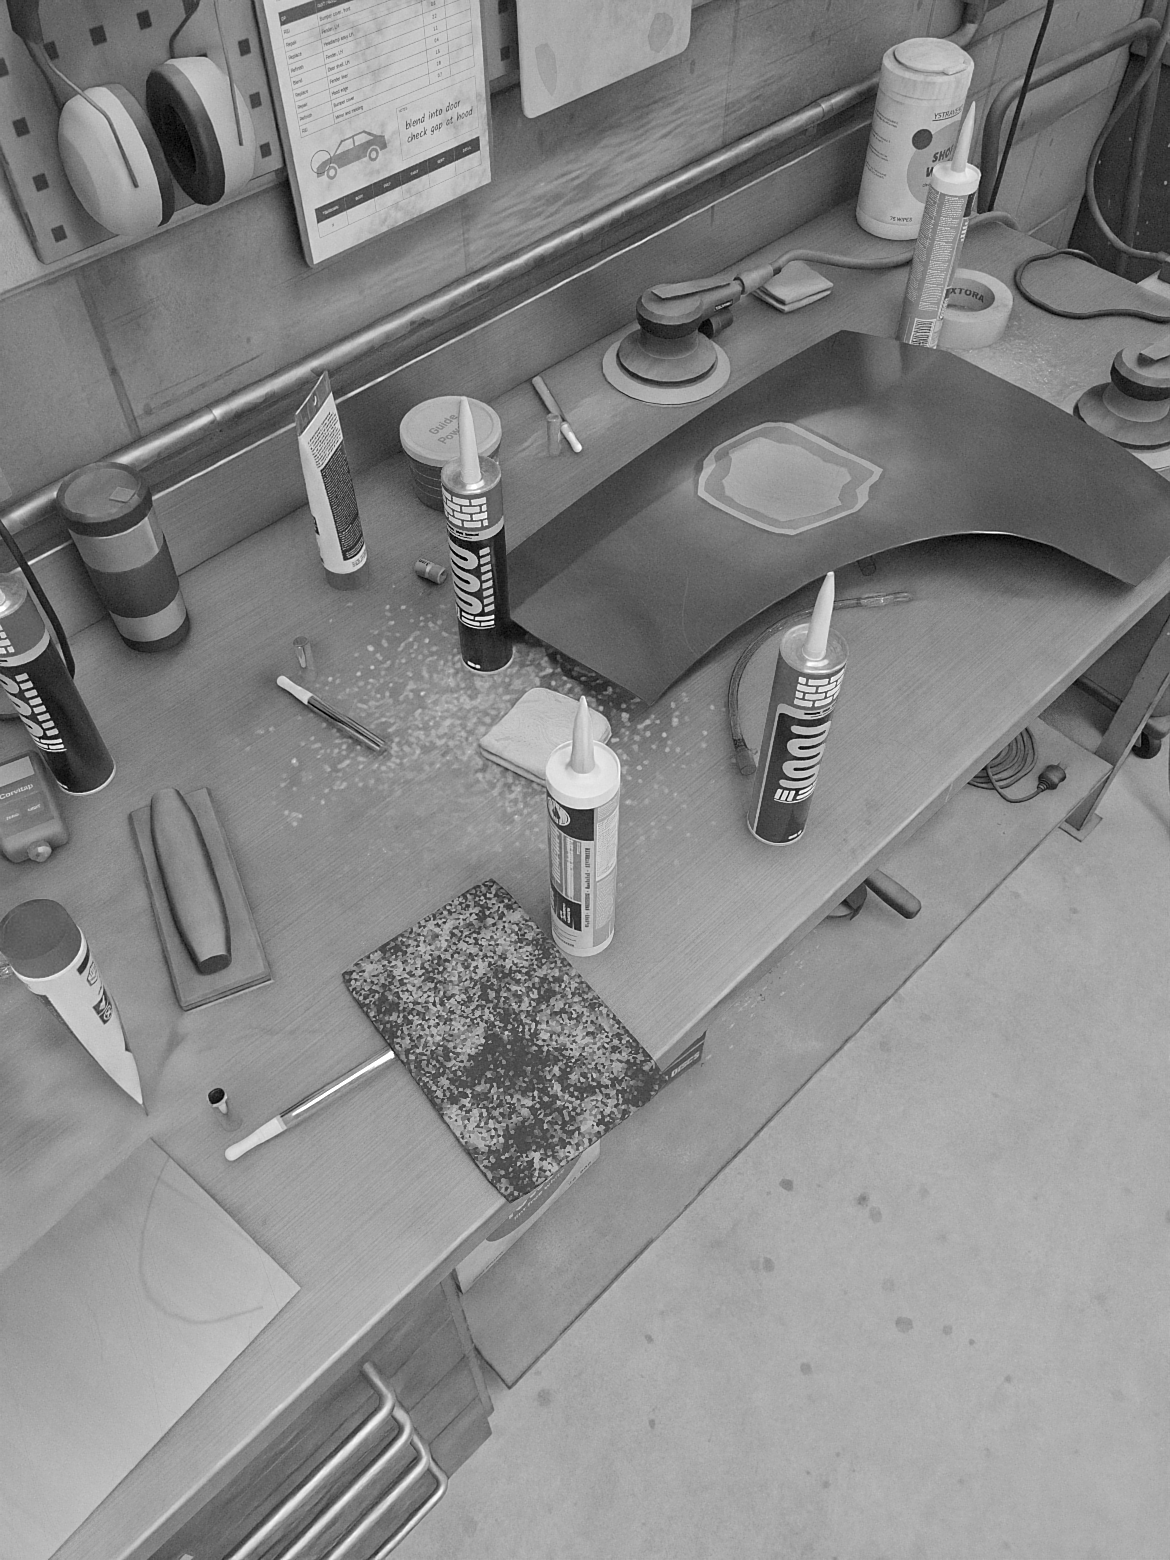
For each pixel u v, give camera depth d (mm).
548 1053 906
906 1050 1882
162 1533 742
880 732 1104
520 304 1348
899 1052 1880
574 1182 1557
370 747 1083
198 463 1179
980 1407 1580
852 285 1552
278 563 1239
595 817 814
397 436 1330
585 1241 1513
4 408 1016
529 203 1297
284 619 1191
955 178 1292
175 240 1037
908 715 1117
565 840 839
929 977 1959
